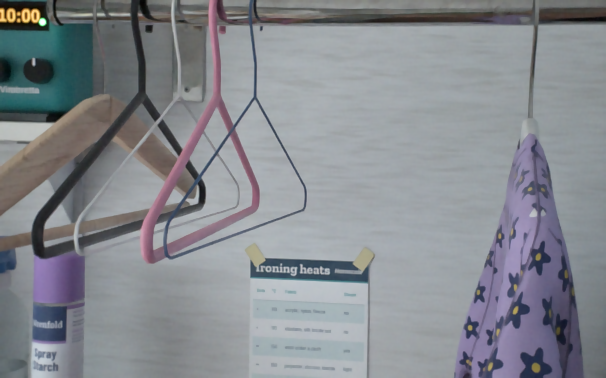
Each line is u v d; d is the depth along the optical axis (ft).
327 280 3.752
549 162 3.583
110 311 3.929
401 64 3.665
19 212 3.980
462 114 3.632
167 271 3.877
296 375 3.794
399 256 3.702
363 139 3.705
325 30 3.712
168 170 3.158
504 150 3.610
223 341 3.848
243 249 3.815
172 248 2.188
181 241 2.280
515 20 2.485
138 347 3.915
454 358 3.683
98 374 3.951
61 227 2.494
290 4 2.579
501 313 2.056
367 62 3.688
